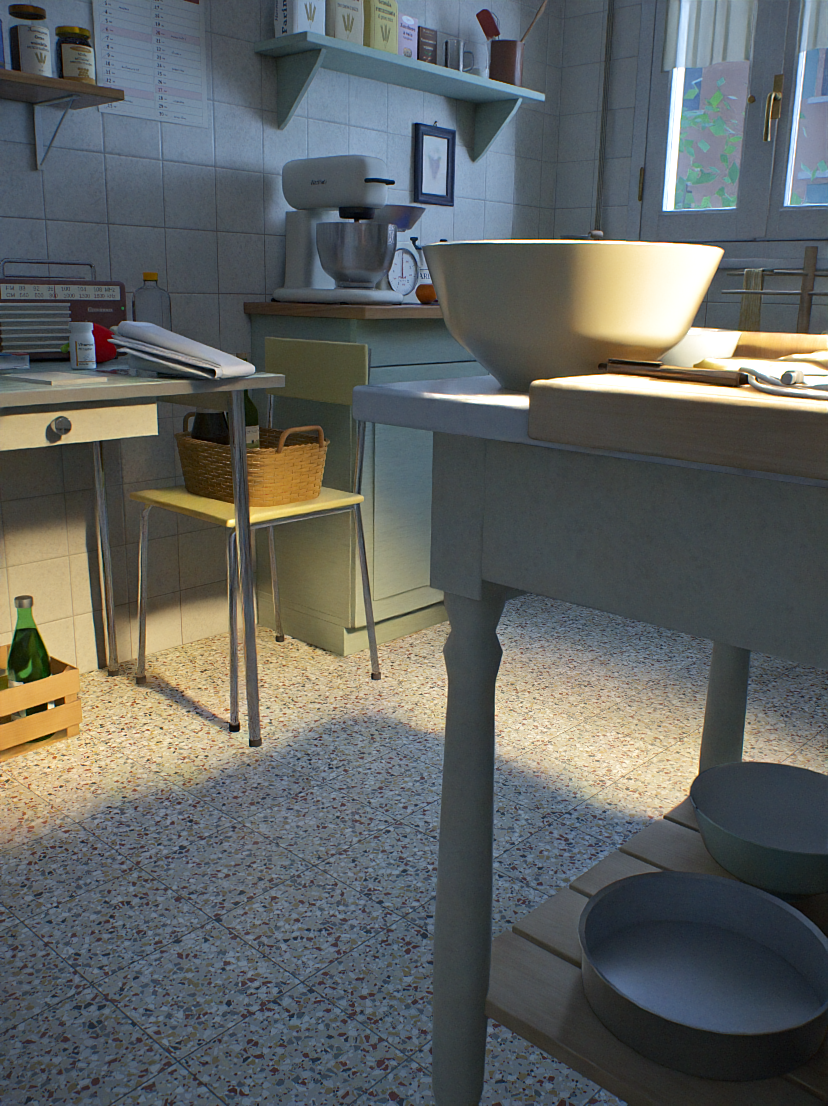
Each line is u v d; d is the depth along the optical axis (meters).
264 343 2.569
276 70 2.517
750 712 2.274
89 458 2.328
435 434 0.860
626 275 0.732
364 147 2.778
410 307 2.387
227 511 2.085
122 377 1.753
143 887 1.568
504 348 0.787
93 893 1.550
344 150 2.727
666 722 2.212
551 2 3.257
